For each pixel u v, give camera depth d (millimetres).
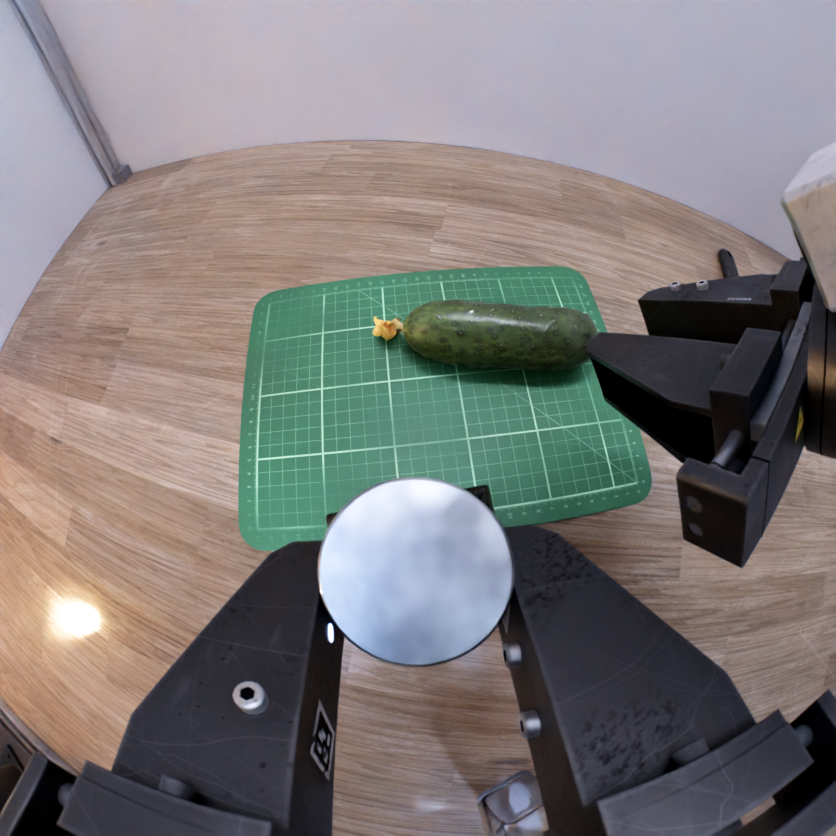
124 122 351
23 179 253
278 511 252
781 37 125
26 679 160
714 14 146
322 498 256
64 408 281
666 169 370
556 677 54
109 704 176
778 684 183
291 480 260
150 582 227
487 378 292
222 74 315
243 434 272
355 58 313
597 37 236
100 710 171
